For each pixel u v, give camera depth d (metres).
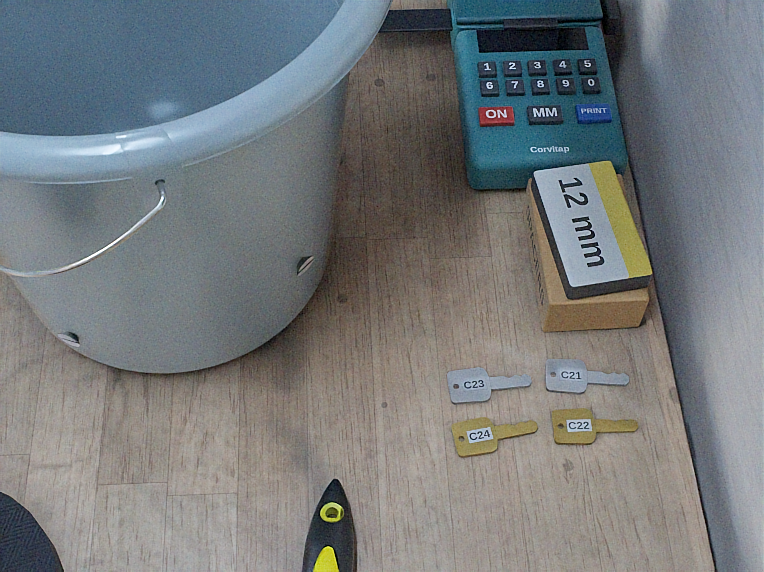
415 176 0.801
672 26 0.765
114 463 0.682
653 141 0.821
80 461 0.682
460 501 0.671
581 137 0.775
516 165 0.767
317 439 0.692
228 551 0.653
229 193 0.546
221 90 0.786
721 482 0.697
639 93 0.854
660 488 0.677
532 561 0.652
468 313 0.741
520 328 0.735
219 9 0.728
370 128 0.825
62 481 0.675
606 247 0.705
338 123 0.608
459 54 0.821
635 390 0.712
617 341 0.731
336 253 0.765
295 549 0.654
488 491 0.675
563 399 0.708
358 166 0.806
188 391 0.708
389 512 0.667
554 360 0.719
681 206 0.759
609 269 0.696
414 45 0.869
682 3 0.741
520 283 0.754
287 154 0.556
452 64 0.859
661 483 0.678
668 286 0.796
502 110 0.782
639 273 0.695
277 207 0.589
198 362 0.693
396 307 0.743
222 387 0.710
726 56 0.661
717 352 0.696
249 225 0.582
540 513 0.667
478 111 0.784
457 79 0.828
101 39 0.740
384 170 0.804
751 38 0.621
